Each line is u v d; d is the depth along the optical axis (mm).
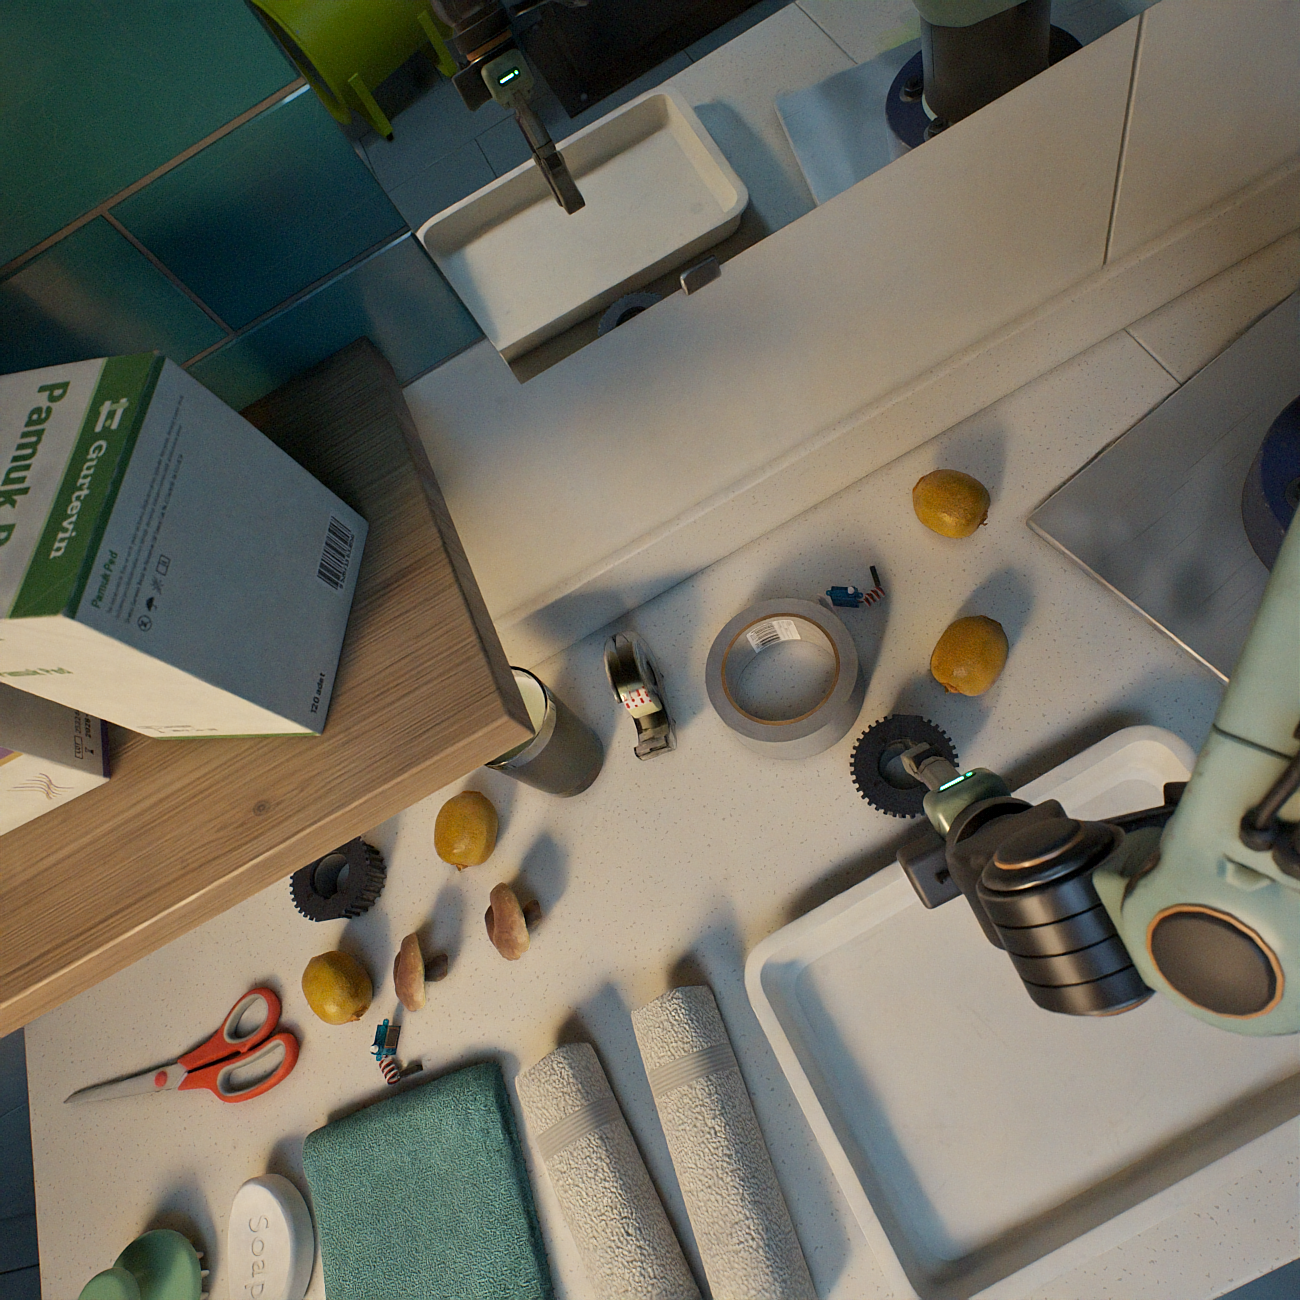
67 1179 705
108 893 375
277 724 363
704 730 698
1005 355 689
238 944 742
